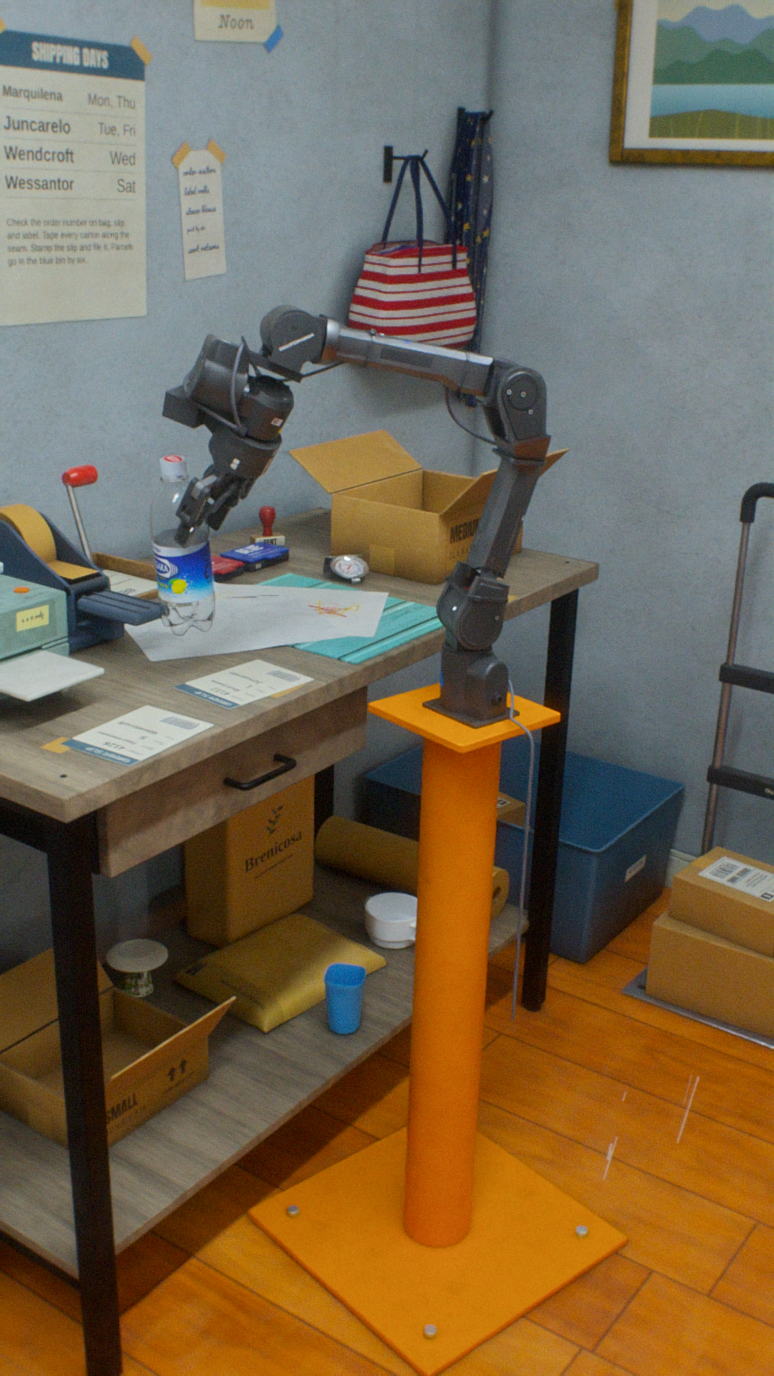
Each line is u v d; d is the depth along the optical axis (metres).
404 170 2.604
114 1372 1.811
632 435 2.905
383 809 3.012
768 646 2.859
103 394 2.202
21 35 1.913
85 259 2.105
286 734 1.802
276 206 2.426
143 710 1.690
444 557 2.221
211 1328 1.920
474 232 2.875
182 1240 2.078
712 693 2.963
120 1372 1.822
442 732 1.726
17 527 1.903
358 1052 2.212
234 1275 2.015
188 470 2.402
